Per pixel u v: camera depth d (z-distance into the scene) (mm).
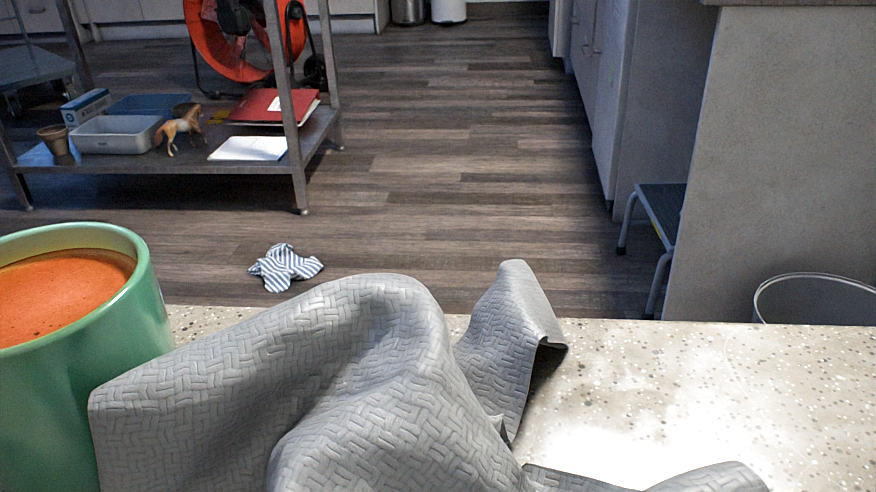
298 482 172
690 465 241
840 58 1131
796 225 1318
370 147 2869
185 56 4426
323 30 2563
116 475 195
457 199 2403
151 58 4430
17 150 3052
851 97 1165
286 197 2480
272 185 2578
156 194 2557
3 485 214
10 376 185
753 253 1365
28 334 207
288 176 2644
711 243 1363
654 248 2054
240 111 2557
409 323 210
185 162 2313
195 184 2620
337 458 175
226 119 2515
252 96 2649
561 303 1828
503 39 4417
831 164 1239
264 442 221
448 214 2306
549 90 3440
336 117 2703
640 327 312
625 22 1896
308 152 2339
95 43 4932
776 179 1269
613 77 2097
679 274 1414
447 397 189
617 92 2017
